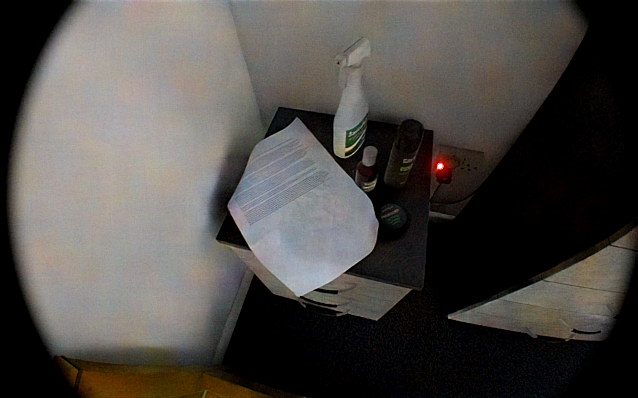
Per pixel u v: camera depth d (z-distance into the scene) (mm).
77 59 325
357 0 567
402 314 1058
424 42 608
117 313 482
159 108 505
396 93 746
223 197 817
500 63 596
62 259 359
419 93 727
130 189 475
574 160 481
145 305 560
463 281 930
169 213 594
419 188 628
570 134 502
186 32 524
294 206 612
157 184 542
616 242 347
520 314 755
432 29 578
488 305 743
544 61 557
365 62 691
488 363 947
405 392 917
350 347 1004
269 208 612
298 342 1018
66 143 340
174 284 654
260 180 651
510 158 759
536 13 481
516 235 653
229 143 790
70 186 358
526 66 582
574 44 499
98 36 346
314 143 701
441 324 1031
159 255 584
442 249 1189
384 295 660
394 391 920
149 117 485
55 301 349
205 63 608
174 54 508
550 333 890
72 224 371
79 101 346
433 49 616
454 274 1032
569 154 499
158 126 513
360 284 626
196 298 766
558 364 915
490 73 624
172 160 572
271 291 1038
